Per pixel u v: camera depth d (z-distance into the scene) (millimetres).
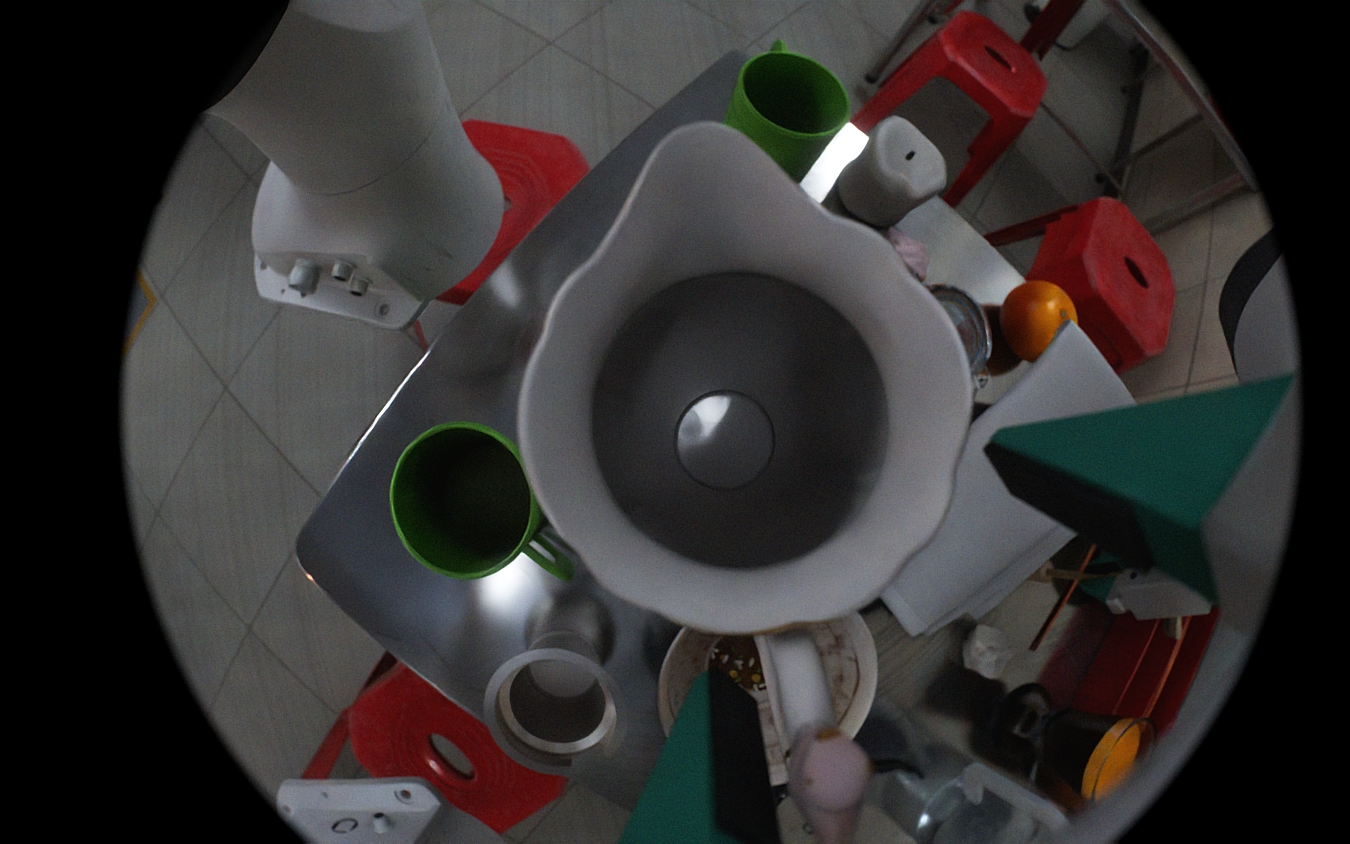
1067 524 61
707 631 73
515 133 711
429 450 294
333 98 170
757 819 52
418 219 296
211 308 962
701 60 1299
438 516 332
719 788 54
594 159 1202
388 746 567
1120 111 1715
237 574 907
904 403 86
